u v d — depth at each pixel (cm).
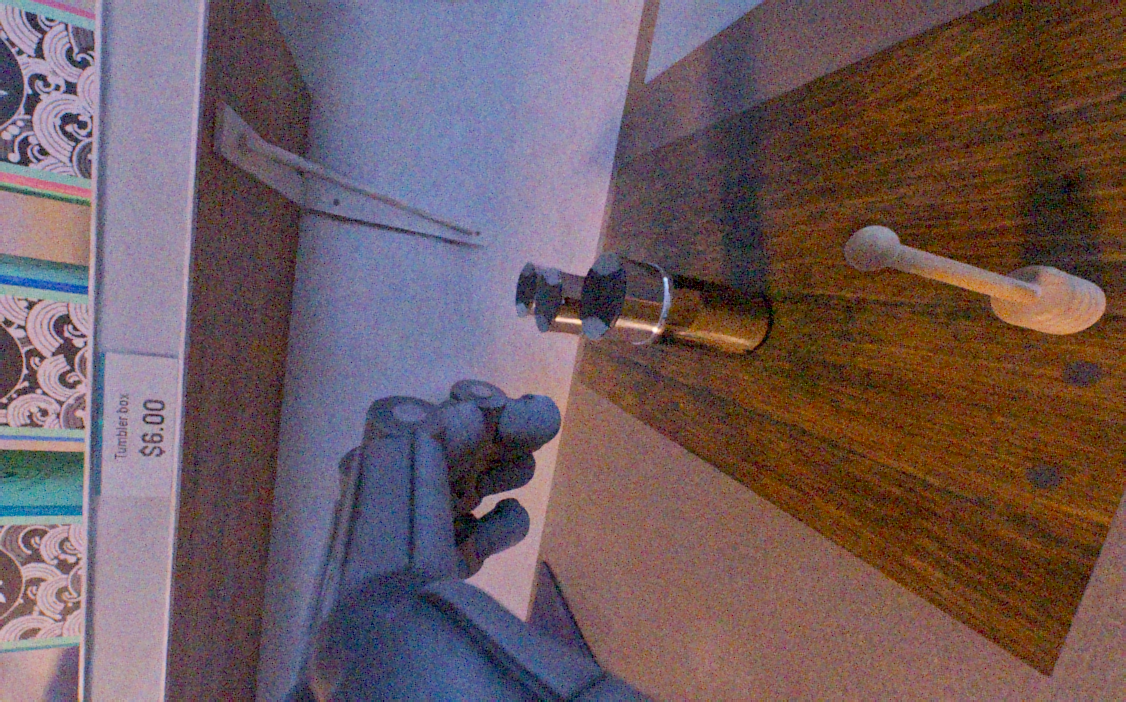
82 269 28.4
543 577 55.2
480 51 44.6
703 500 31.6
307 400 45.7
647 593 36.3
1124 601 14.0
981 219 18.4
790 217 27.3
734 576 28.3
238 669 40.0
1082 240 15.6
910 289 20.6
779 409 26.5
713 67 36.3
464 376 50.9
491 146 46.8
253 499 37.6
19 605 25.6
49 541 25.6
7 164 21.7
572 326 32.9
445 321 48.9
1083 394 15.2
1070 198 16.0
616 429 43.9
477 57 44.6
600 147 50.8
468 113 45.4
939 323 19.4
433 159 45.2
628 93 50.0
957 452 18.2
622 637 38.8
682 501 33.7
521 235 49.8
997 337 17.5
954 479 18.2
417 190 45.2
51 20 21.5
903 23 22.4
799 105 27.7
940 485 18.7
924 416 19.5
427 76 43.5
